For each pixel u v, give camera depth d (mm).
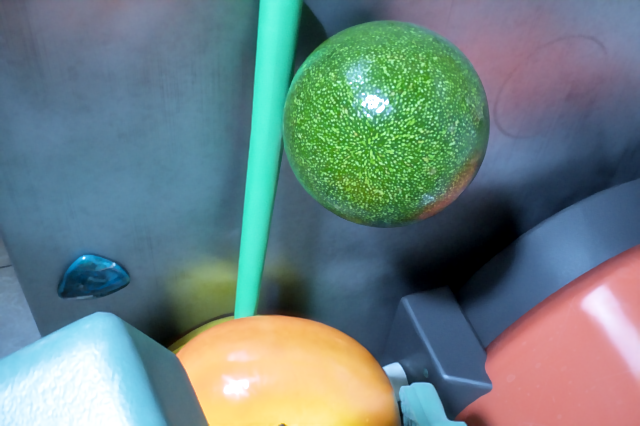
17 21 226
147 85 264
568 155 399
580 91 359
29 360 60
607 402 328
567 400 341
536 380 356
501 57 320
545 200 426
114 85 259
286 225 355
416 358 407
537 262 391
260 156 278
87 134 270
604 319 346
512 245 406
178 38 254
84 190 291
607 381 332
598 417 329
